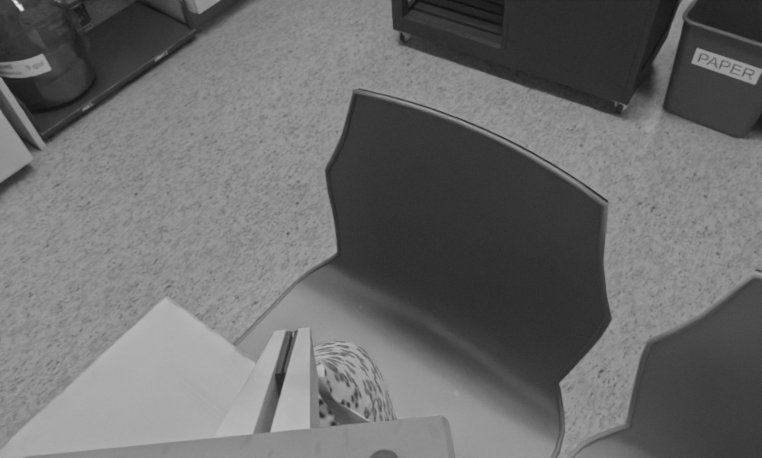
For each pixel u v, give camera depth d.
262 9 2.317
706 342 0.669
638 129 1.835
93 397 0.613
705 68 1.694
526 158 0.698
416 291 0.953
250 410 0.192
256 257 1.629
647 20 1.596
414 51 2.116
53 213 1.761
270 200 1.746
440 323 0.943
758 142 1.778
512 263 0.808
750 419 0.713
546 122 1.874
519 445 0.836
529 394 0.865
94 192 1.801
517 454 0.829
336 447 0.142
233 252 1.643
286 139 1.891
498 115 1.904
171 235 1.689
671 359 0.710
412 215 0.875
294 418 0.186
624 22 1.633
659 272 1.535
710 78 1.706
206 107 2.000
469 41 1.950
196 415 0.596
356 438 0.145
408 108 0.756
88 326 1.530
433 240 0.885
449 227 0.848
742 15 1.730
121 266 1.635
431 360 0.932
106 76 2.060
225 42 2.205
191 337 0.647
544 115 1.893
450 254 0.881
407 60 2.088
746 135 1.797
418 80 2.023
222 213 1.727
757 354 0.649
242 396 0.201
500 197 0.759
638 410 0.780
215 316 1.528
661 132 1.823
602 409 1.336
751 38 1.752
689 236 1.595
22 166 1.815
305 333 0.243
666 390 0.746
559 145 1.813
